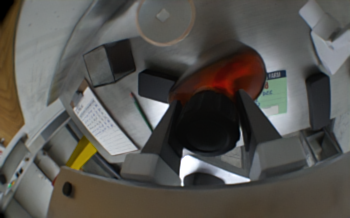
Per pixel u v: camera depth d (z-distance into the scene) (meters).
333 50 0.131
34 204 0.683
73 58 0.249
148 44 0.239
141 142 0.427
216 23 0.196
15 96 0.091
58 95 0.382
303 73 0.206
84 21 0.149
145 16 0.203
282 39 0.183
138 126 0.384
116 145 0.473
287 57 0.199
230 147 0.063
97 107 0.371
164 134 0.062
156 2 0.184
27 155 0.272
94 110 0.383
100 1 0.128
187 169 0.648
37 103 0.256
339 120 0.758
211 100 0.059
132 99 0.320
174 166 0.066
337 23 0.102
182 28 0.210
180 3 0.182
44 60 0.147
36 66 0.130
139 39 0.235
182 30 0.213
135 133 0.407
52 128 1.315
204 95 0.064
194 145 0.067
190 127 0.061
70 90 0.364
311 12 0.126
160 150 0.055
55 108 0.541
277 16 0.161
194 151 0.069
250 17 0.176
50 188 1.218
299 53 0.187
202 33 0.212
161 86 0.262
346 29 0.064
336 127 0.826
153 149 0.056
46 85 0.242
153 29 0.218
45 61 0.153
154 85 0.264
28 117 0.235
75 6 0.103
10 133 0.113
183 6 0.185
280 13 0.155
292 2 0.133
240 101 0.069
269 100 0.258
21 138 0.243
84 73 0.307
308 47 0.173
